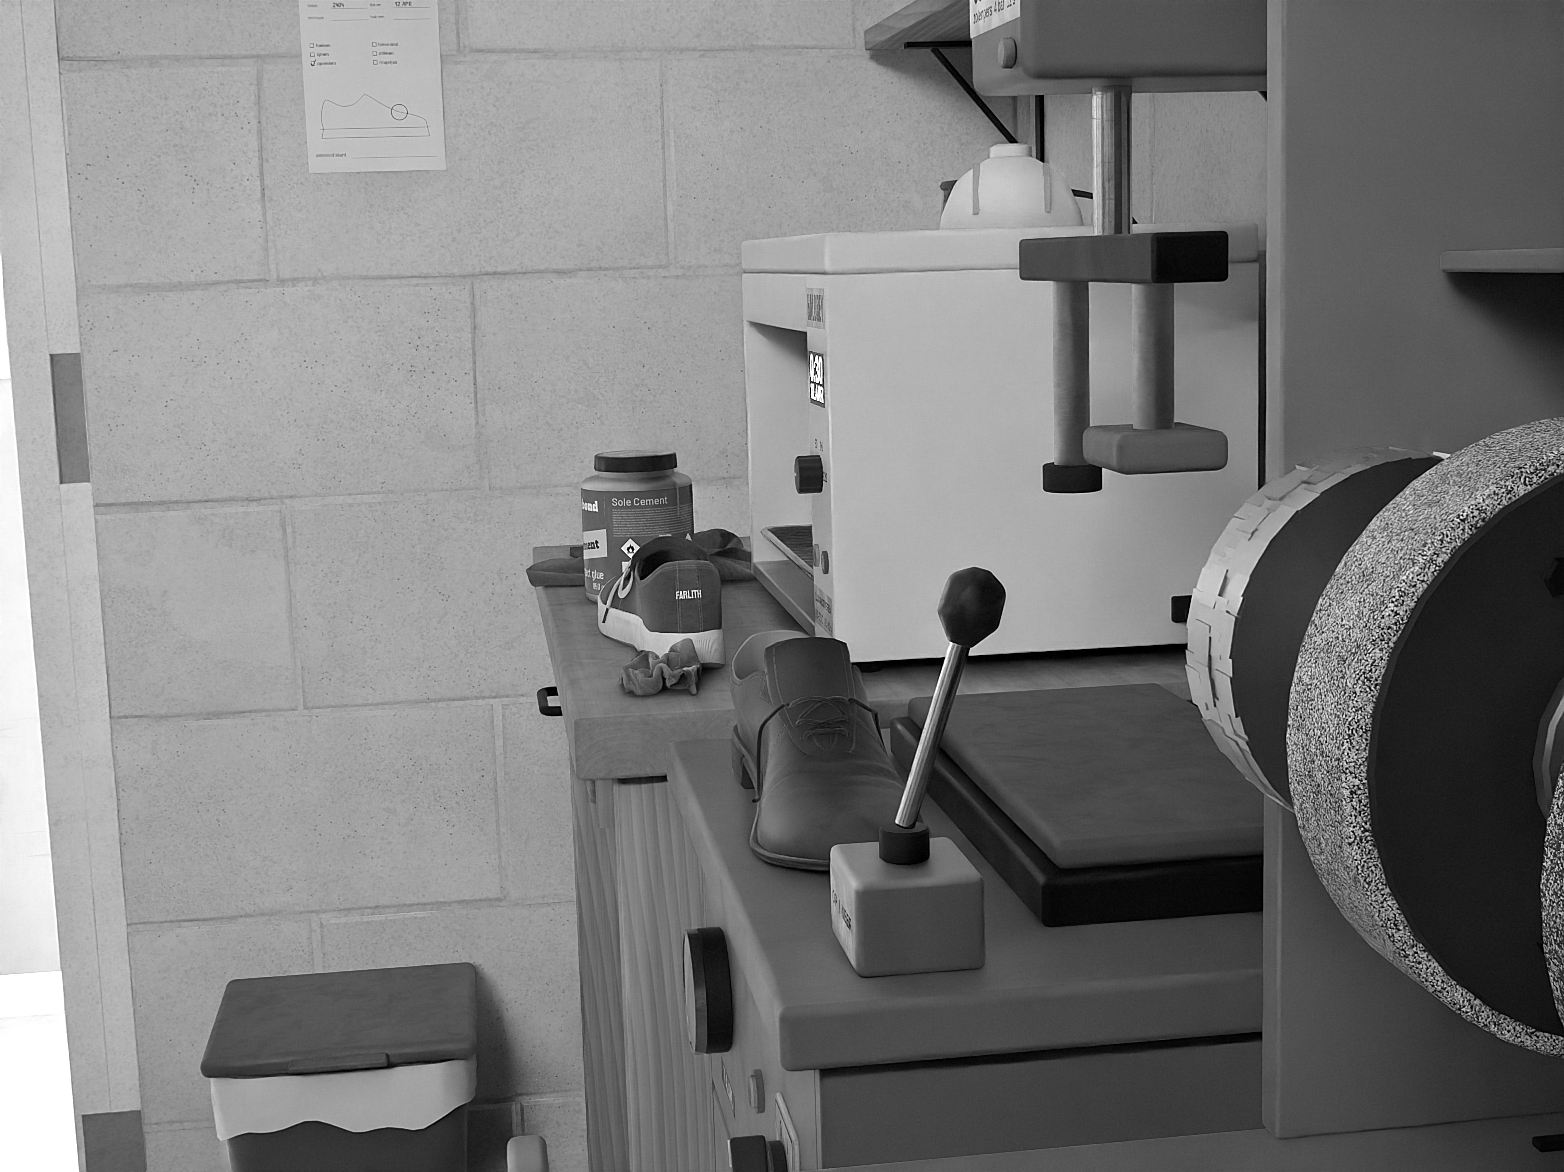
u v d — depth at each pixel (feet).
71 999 8.331
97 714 8.185
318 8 7.551
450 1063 7.250
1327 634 1.840
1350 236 2.766
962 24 6.976
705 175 7.848
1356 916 1.870
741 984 4.094
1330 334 2.781
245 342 7.694
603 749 4.890
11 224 7.878
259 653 7.863
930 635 5.253
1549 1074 2.987
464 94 7.680
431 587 7.921
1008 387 5.191
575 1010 8.241
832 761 3.922
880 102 7.903
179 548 7.766
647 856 5.010
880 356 5.133
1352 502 2.223
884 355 5.134
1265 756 2.247
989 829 3.694
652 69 7.765
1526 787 1.789
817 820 3.703
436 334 7.789
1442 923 1.796
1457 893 1.794
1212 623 2.279
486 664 7.994
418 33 7.614
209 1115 8.091
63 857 8.246
